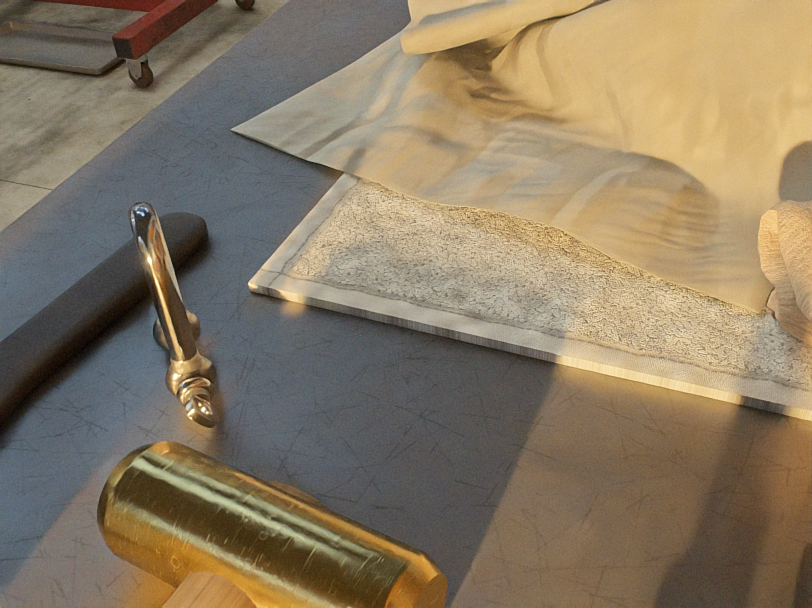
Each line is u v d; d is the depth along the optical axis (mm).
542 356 275
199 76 458
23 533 236
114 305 300
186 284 318
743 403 256
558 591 213
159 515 202
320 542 190
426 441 253
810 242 254
